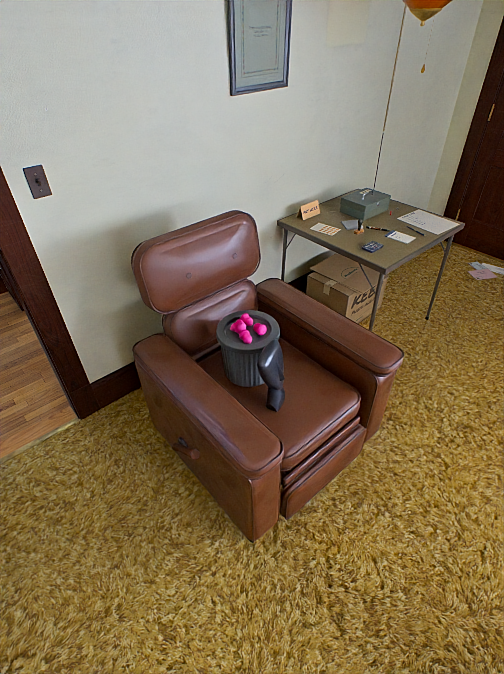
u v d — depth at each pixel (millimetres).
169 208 1912
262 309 2034
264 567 1593
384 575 1557
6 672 1357
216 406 1410
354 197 2415
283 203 2407
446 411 2178
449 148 3306
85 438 2084
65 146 1495
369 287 2514
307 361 1824
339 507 1770
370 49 2266
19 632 1438
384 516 1743
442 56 2732
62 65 1370
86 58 1405
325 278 2620
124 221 1794
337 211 2486
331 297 2575
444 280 3175
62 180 1545
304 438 1510
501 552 1615
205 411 1395
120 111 1562
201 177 1945
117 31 1427
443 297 2998
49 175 1507
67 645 1406
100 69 1449
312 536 1678
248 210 2250
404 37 2400
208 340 1842
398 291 3061
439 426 2093
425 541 1651
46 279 1671
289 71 1983
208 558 1624
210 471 1554
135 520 1742
